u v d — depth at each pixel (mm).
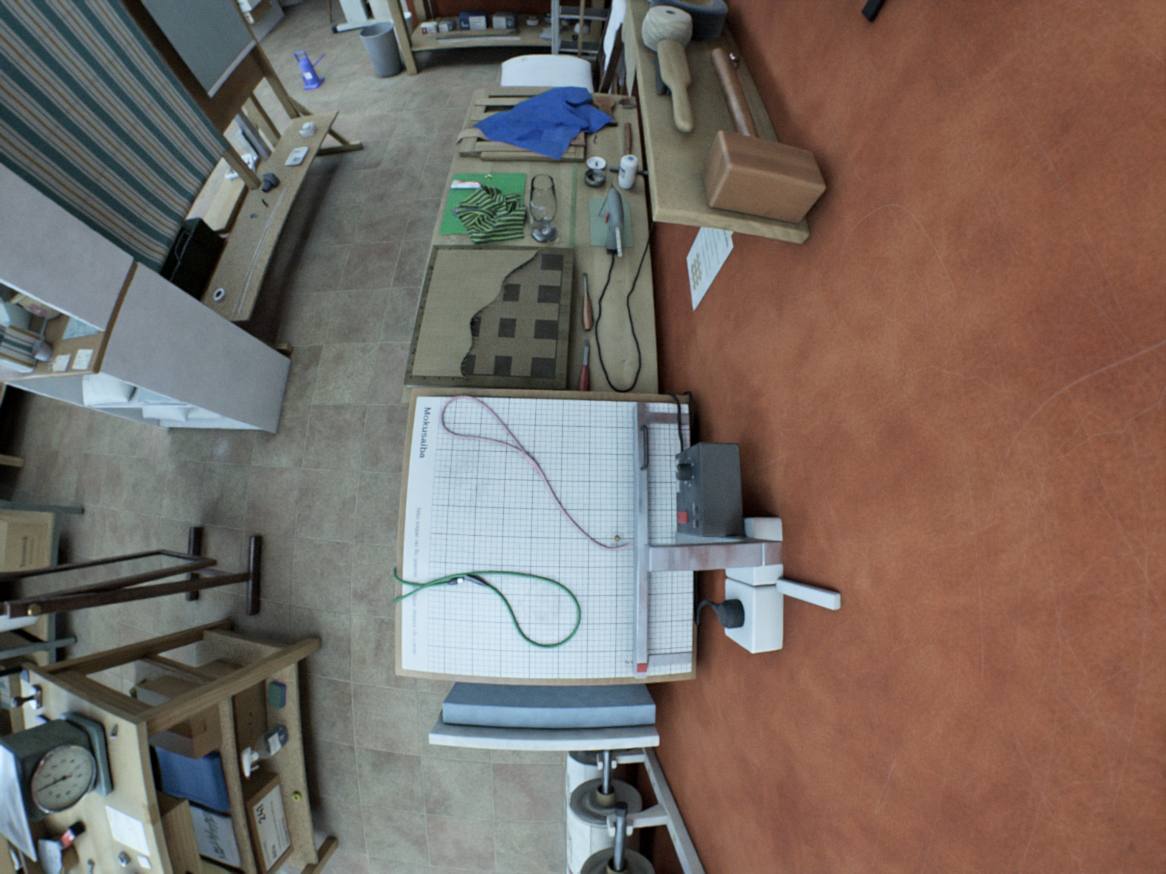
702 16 404
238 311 1261
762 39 388
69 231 488
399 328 1604
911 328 242
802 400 398
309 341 1562
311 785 1129
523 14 2046
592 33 1847
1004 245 156
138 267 717
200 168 1007
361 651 1297
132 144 699
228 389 1158
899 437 257
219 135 1049
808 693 334
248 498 1384
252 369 1283
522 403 670
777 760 360
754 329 511
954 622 188
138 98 654
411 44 1850
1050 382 137
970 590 181
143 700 664
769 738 387
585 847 728
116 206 715
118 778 413
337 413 1500
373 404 1522
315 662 1265
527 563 611
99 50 457
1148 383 85
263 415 1367
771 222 357
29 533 945
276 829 870
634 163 989
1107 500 104
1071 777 86
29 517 1037
